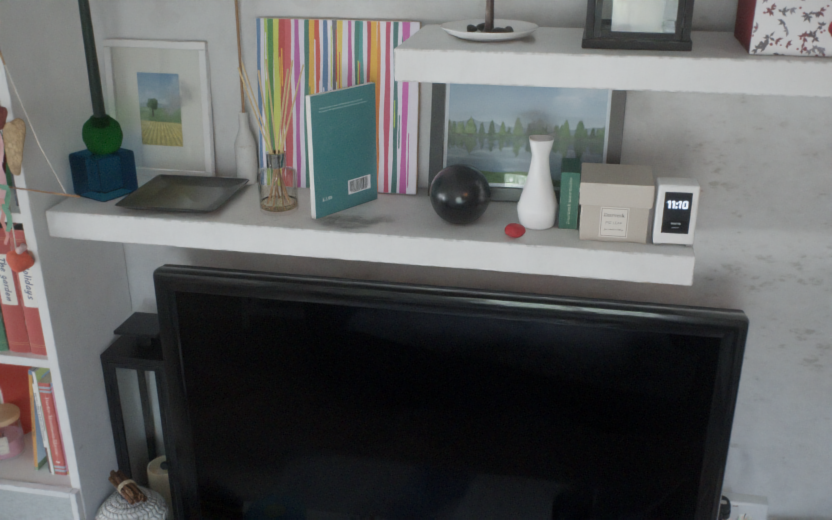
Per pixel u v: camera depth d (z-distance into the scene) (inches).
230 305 65.56
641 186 55.02
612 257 55.65
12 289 65.61
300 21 63.42
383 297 62.48
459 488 67.89
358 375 65.73
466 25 58.51
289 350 66.07
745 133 61.07
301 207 63.07
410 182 65.05
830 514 71.18
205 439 70.91
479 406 64.71
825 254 63.21
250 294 64.62
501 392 63.89
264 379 67.53
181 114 68.00
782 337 66.23
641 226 56.16
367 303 62.98
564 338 61.25
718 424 61.18
